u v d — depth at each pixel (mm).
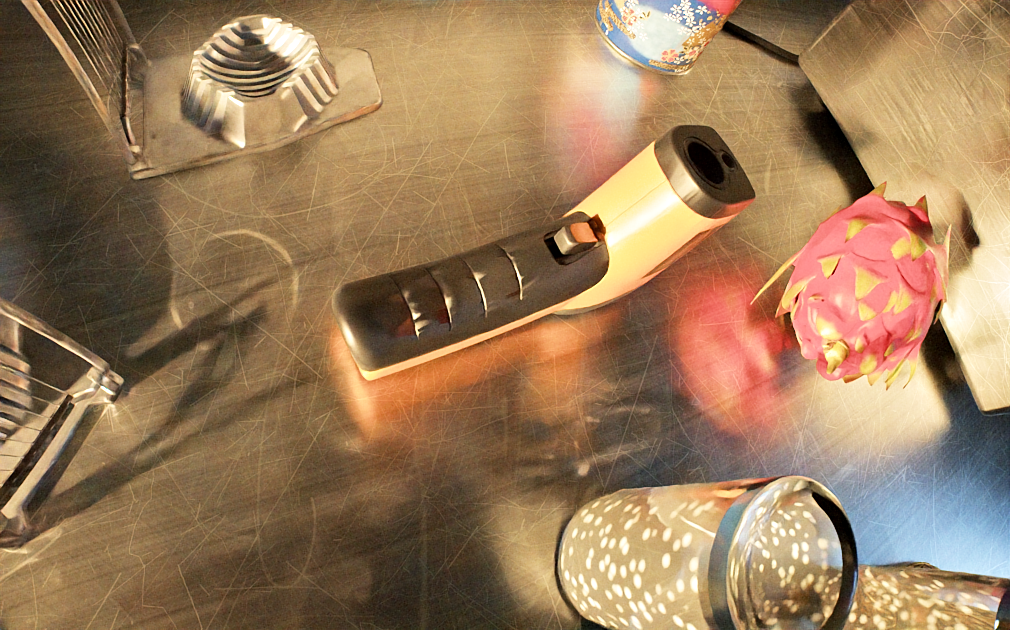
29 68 212
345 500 198
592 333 253
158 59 230
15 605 149
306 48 233
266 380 204
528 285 203
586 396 242
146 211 209
